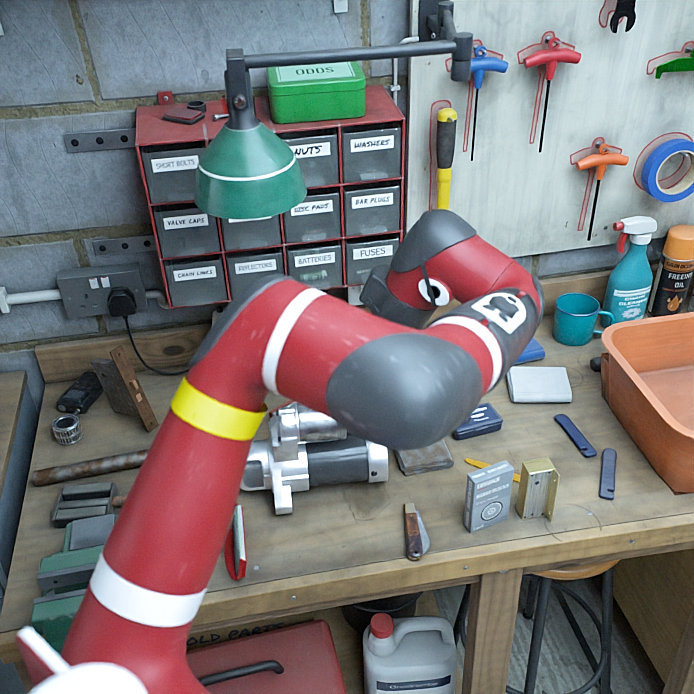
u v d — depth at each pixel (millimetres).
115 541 743
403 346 664
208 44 1302
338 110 1254
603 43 1383
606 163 1478
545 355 1627
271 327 690
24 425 1552
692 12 1382
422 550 1225
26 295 1486
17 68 1275
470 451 1411
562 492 1328
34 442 1606
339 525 1285
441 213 1038
